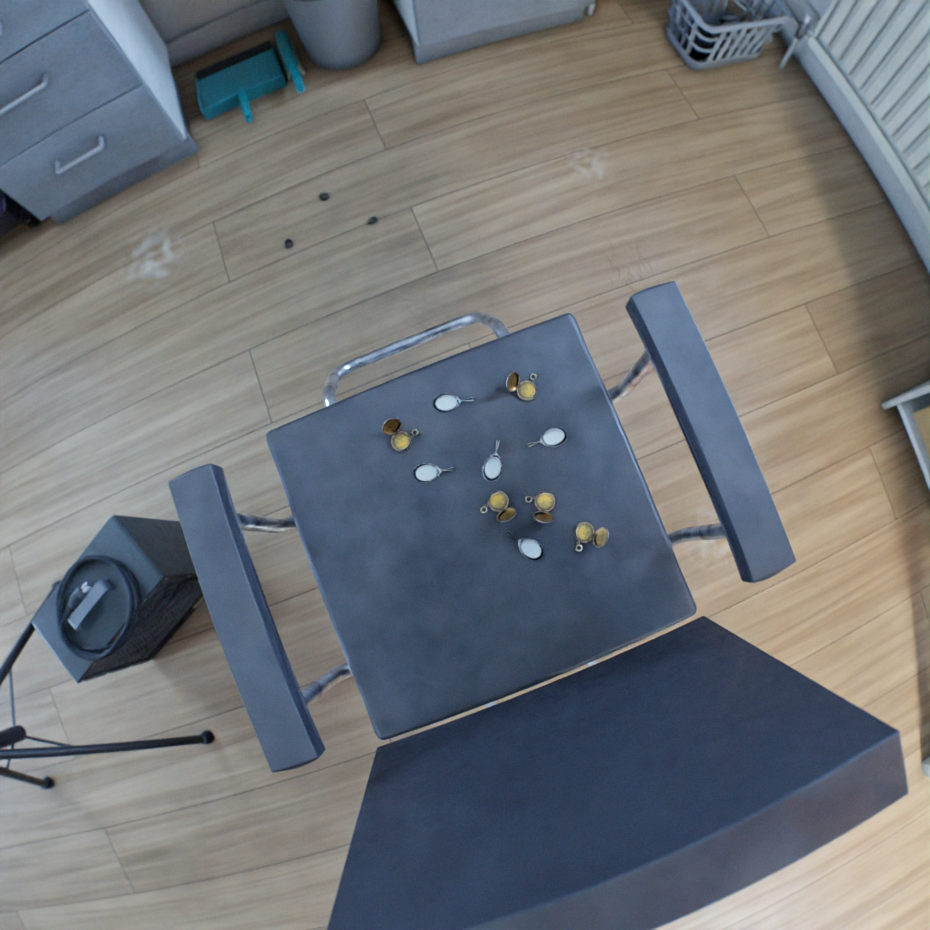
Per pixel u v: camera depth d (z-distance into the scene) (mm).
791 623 1276
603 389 853
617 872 365
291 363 1376
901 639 1261
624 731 550
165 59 1363
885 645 1261
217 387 1374
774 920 1179
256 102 1478
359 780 1255
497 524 832
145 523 1134
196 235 1428
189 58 1502
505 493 834
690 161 1424
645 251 1393
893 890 1173
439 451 846
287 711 626
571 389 853
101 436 1367
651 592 815
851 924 1166
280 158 1450
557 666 806
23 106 991
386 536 833
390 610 820
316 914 1212
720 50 1470
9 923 1199
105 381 1384
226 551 650
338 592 825
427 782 601
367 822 559
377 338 1378
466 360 861
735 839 363
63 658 1007
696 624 744
